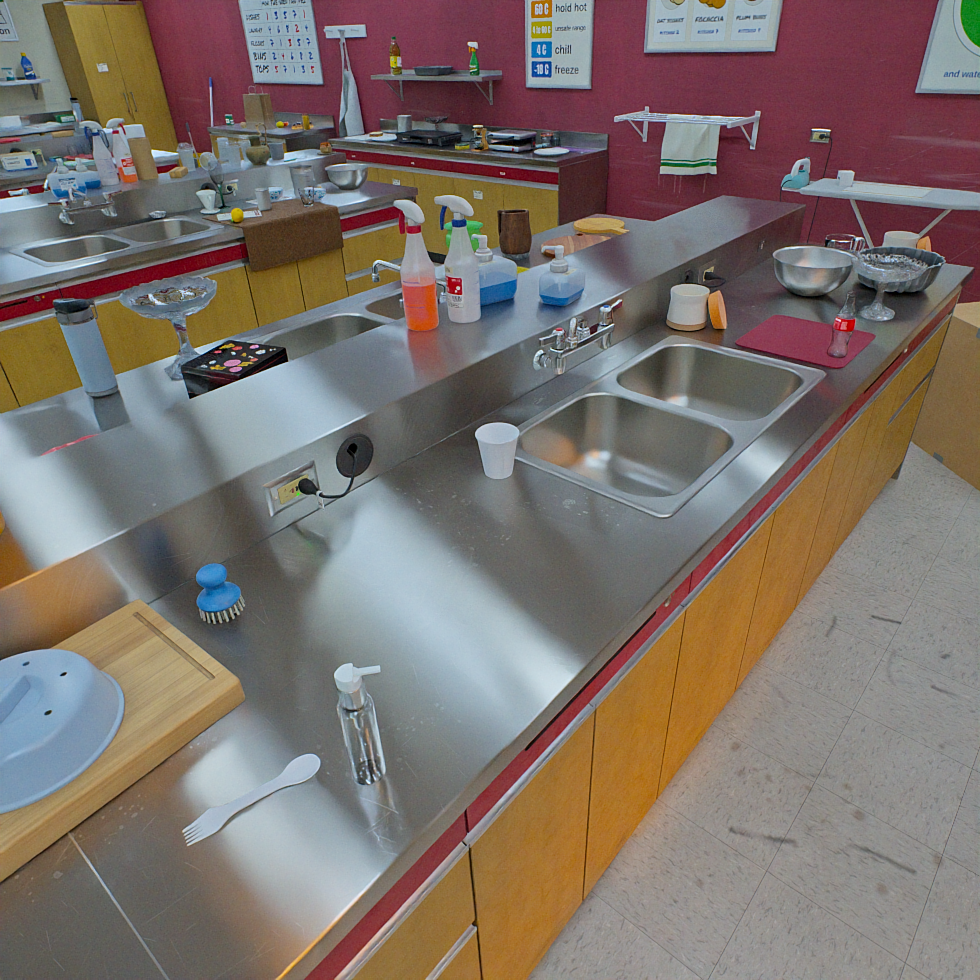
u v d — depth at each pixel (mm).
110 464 1267
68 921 751
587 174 5106
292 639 1090
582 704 1128
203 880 783
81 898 771
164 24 8142
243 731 949
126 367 3266
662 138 4916
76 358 1787
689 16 4453
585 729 1177
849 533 2571
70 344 1767
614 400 1775
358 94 6623
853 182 4065
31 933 742
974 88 3705
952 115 3821
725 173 4739
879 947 1529
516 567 1218
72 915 756
